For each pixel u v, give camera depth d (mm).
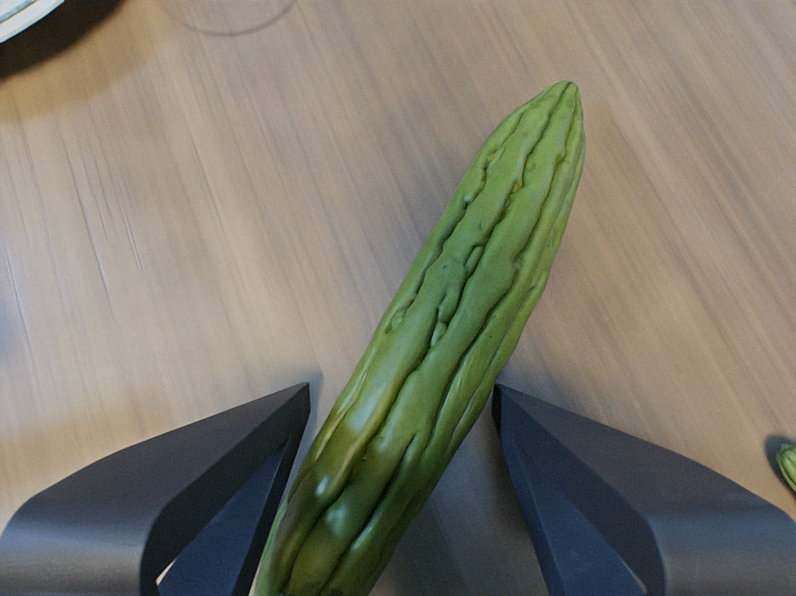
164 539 71
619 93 189
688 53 194
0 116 182
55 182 176
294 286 168
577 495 89
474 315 127
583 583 98
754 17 198
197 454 89
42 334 163
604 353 164
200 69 188
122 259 170
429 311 128
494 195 138
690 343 166
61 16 193
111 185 176
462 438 130
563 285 170
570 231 175
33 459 153
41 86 185
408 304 136
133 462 84
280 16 195
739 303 169
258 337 164
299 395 133
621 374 163
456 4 198
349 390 133
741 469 156
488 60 192
